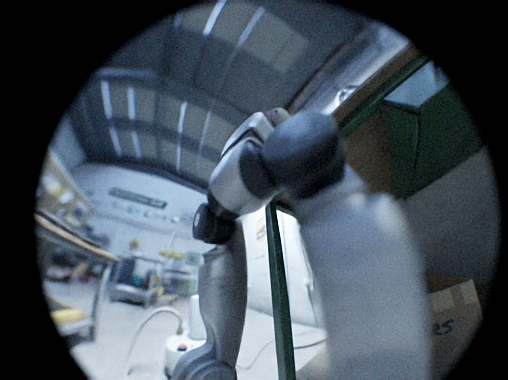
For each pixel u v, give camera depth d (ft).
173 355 0.696
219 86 6.239
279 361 0.562
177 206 14.403
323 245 0.204
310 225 0.287
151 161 12.302
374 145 0.763
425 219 0.991
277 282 0.902
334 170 0.273
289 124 0.288
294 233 4.272
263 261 5.716
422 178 0.554
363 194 0.211
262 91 7.067
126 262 6.503
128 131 6.341
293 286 3.591
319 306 0.194
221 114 9.030
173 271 8.557
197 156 13.592
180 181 15.982
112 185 7.622
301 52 3.353
